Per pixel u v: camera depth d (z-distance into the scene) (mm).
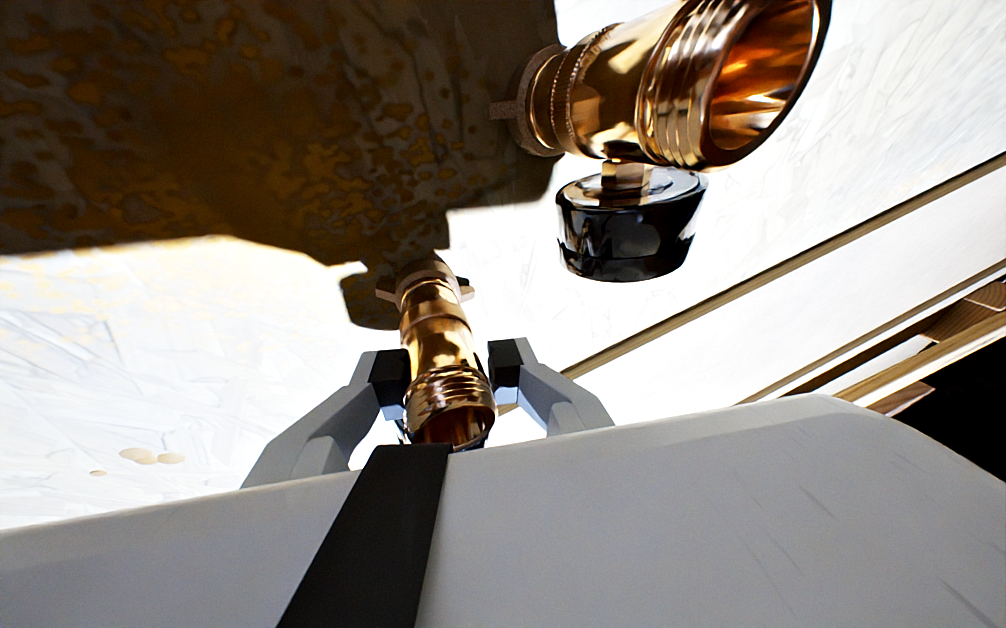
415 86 92
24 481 130
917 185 230
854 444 50
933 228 266
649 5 99
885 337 422
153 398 126
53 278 91
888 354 509
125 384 118
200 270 102
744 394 395
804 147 164
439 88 94
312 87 84
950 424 2276
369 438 76
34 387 108
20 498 134
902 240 259
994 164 242
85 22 66
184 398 131
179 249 97
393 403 79
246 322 119
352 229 111
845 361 431
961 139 212
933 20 141
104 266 93
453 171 110
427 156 104
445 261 133
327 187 100
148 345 112
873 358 486
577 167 126
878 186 214
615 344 226
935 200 234
